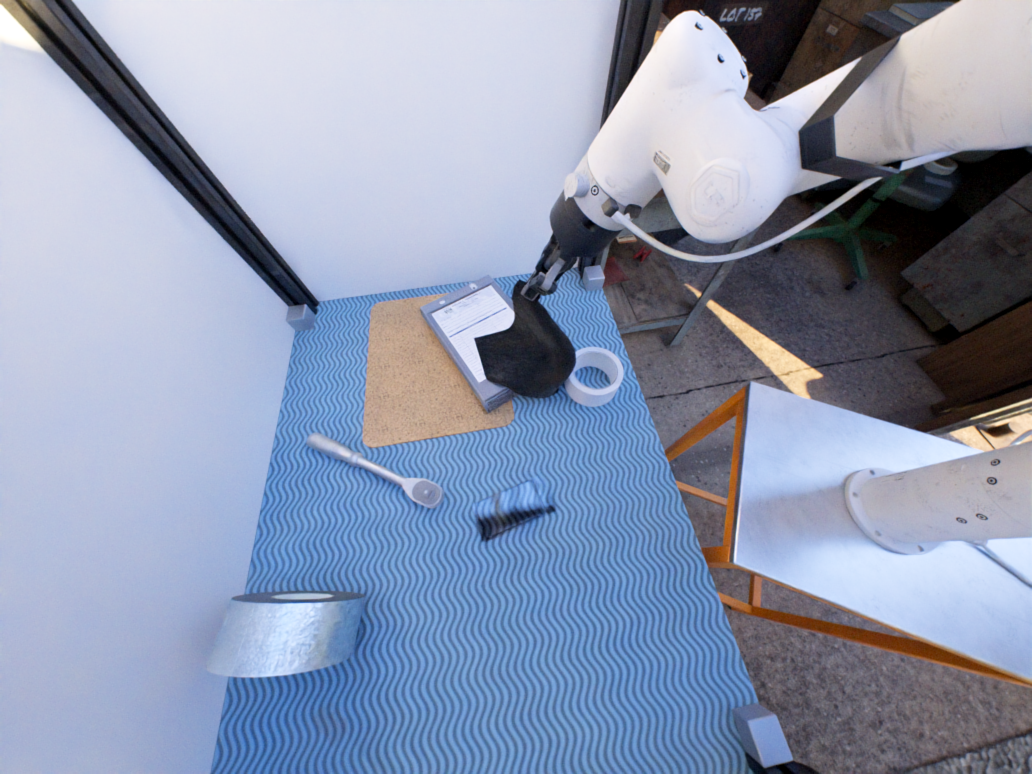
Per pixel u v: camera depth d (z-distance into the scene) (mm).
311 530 499
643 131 242
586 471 536
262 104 419
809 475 512
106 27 343
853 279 1678
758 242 1895
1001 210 1259
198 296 462
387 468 542
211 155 456
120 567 325
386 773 376
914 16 1439
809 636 1038
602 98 475
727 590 1099
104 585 310
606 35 416
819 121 208
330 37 378
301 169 490
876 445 533
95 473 317
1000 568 449
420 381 614
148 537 354
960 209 1820
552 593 457
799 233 1765
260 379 557
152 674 337
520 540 489
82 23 330
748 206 215
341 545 489
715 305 1678
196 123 423
